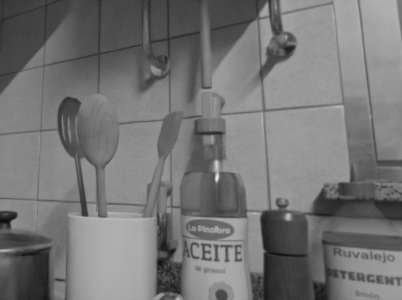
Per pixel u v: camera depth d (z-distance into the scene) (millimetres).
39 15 903
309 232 522
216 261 399
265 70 588
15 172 866
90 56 795
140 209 673
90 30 804
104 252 422
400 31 515
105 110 415
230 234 401
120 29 760
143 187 676
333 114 527
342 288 411
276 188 554
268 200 559
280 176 553
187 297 412
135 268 423
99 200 432
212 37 646
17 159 869
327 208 514
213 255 401
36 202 816
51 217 785
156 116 683
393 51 515
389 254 393
